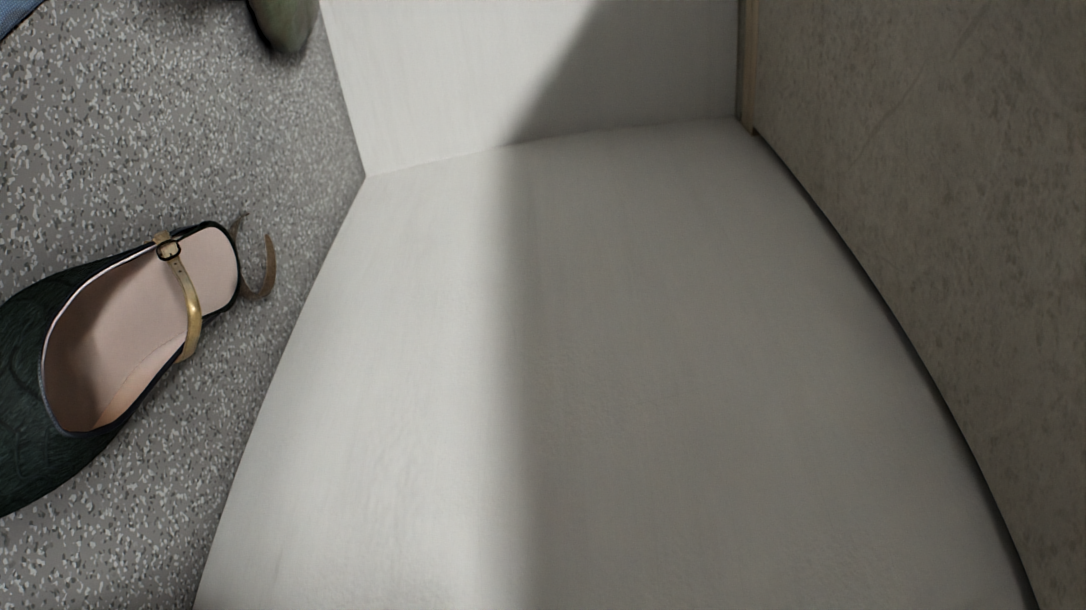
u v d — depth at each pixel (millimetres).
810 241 353
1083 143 90
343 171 519
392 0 470
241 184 323
